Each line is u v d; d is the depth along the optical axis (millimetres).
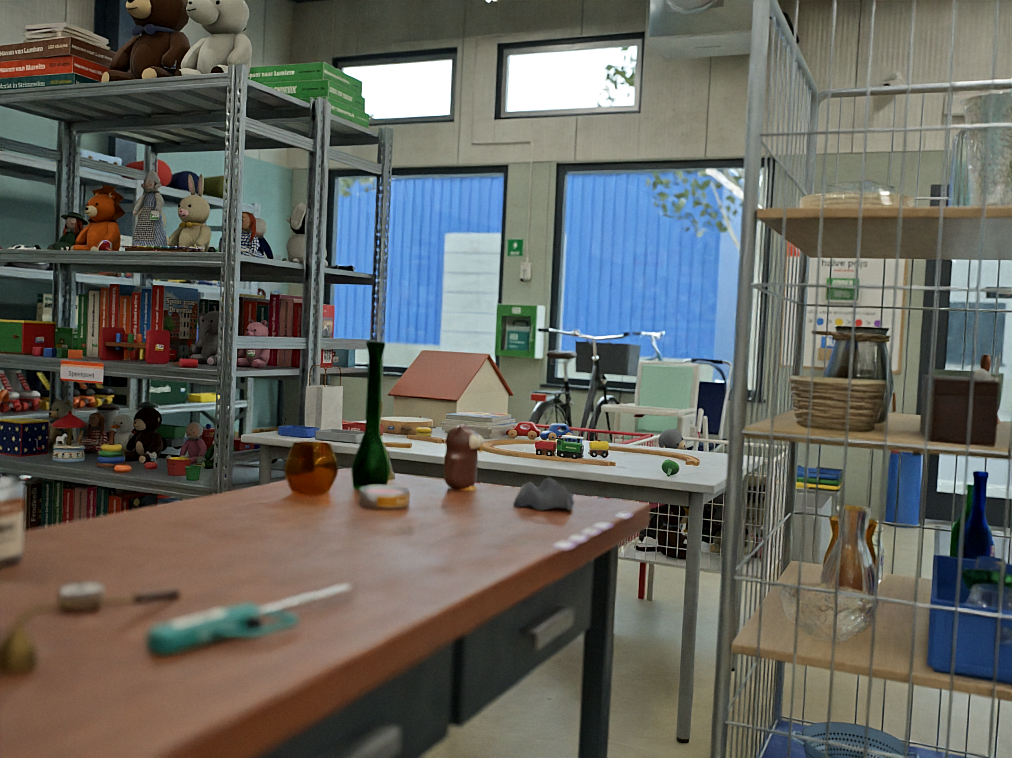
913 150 6492
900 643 1763
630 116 7268
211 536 1231
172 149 4638
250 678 748
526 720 2853
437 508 1501
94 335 3897
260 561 1115
